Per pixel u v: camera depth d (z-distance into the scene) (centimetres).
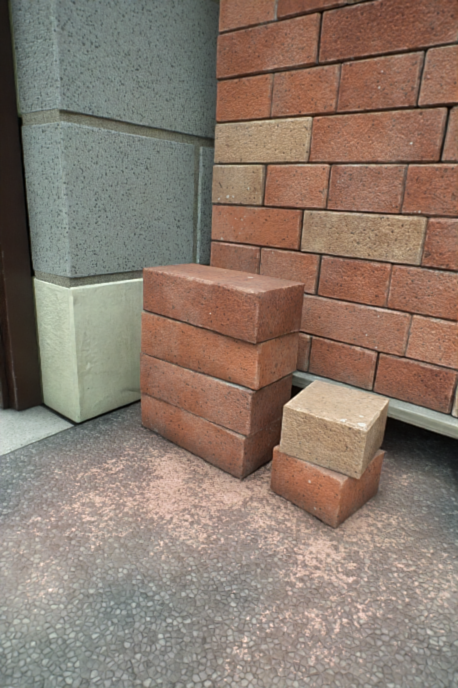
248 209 74.2
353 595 44.2
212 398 61.5
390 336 63.4
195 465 64.4
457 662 38.1
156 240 77.7
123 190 70.2
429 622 41.6
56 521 52.2
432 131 55.0
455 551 50.5
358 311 65.7
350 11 58.0
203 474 62.4
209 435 63.5
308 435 53.3
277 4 64.3
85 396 73.5
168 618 40.9
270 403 61.5
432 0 52.2
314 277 69.2
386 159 59.0
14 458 64.0
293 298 58.4
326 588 44.9
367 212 62.2
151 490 58.5
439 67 53.0
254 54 67.6
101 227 68.7
